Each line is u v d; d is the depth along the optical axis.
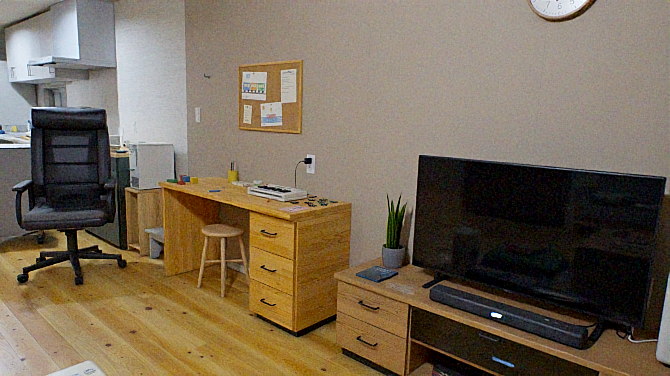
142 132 4.409
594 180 1.657
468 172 1.986
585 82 1.788
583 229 1.698
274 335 2.523
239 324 2.641
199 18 3.554
